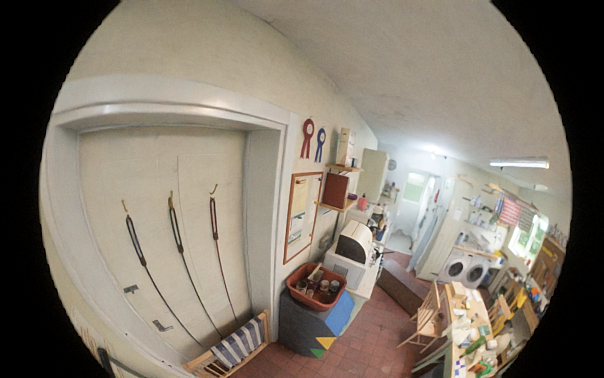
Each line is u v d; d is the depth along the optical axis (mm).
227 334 876
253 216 820
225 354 571
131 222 319
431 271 2097
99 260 157
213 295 748
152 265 412
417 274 2312
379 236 1949
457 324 583
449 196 1922
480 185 1777
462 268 1689
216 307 773
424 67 414
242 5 218
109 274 190
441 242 1982
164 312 432
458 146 1331
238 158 745
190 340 547
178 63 208
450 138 1212
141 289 339
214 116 370
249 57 374
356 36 383
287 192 757
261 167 726
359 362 927
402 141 2406
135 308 278
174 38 152
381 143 3158
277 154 661
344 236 1129
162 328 387
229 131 652
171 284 495
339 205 1086
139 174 342
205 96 308
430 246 2220
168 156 438
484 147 865
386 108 1141
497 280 1118
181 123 422
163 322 408
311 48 528
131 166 306
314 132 857
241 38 311
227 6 192
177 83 226
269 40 397
